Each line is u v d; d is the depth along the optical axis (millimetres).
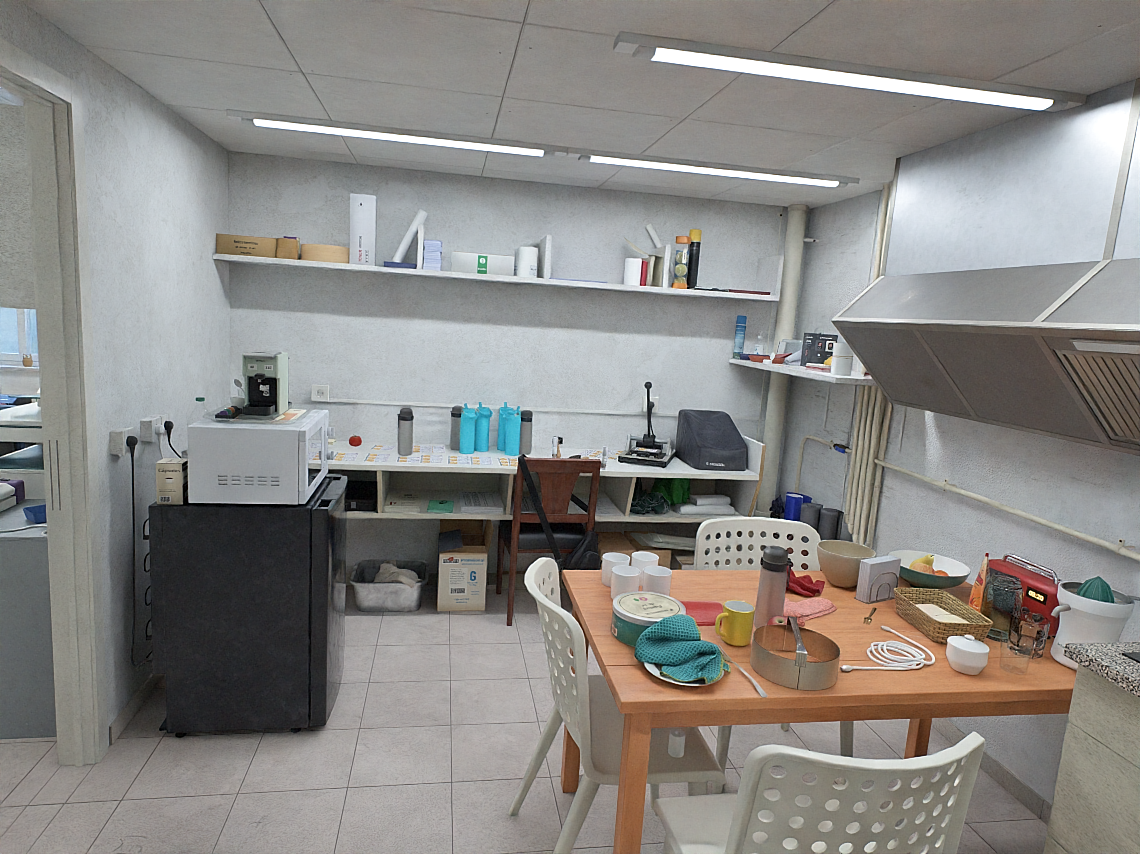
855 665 1793
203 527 2395
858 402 3386
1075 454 2326
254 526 2422
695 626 1766
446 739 2617
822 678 1653
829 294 3840
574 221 3856
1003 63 1782
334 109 2616
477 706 2847
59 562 2243
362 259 3470
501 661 3224
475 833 2160
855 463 3421
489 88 2244
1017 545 2542
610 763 1801
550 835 2172
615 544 3908
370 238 3460
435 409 3898
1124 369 1730
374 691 2908
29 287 2306
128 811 2162
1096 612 1796
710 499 3837
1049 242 2069
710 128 2533
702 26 1673
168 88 2495
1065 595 1854
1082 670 1624
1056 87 1925
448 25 1767
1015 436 2569
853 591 2306
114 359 2389
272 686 2525
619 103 2310
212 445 2366
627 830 1647
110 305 2347
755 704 1608
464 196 3740
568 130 2688
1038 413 2147
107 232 2309
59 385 2148
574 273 3903
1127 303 1695
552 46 1858
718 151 2860
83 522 2235
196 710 2494
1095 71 1799
